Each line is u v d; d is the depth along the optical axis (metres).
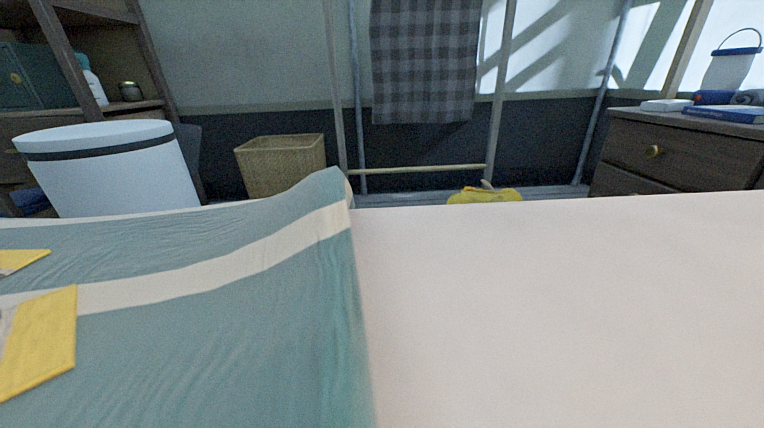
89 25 1.360
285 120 1.643
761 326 0.147
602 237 0.229
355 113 1.646
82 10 1.079
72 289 0.185
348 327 0.113
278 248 0.188
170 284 0.188
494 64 1.541
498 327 0.154
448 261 0.209
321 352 0.109
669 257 0.202
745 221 0.242
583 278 0.186
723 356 0.133
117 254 0.229
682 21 1.199
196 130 0.883
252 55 1.498
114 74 1.457
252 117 1.641
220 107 1.602
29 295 0.187
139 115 1.366
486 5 1.420
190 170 0.890
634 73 1.423
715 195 0.292
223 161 1.753
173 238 0.249
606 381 0.125
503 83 1.353
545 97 1.631
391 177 1.844
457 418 0.114
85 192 0.650
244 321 0.147
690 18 1.114
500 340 0.146
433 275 0.195
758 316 0.153
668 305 0.162
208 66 1.512
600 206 0.280
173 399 0.118
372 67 1.305
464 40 1.264
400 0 1.192
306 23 1.434
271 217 0.226
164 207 0.754
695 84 1.158
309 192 0.223
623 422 0.110
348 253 0.151
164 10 1.401
